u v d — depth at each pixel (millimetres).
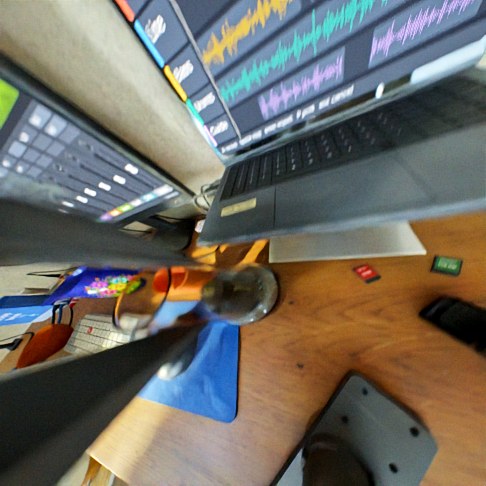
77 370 51
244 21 111
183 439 169
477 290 139
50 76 177
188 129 242
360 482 97
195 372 200
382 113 135
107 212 280
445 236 172
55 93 124
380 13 103
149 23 115
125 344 68
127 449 186
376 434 114
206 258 326
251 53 124
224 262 296
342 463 105
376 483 100
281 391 157
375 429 115
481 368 116
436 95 119
